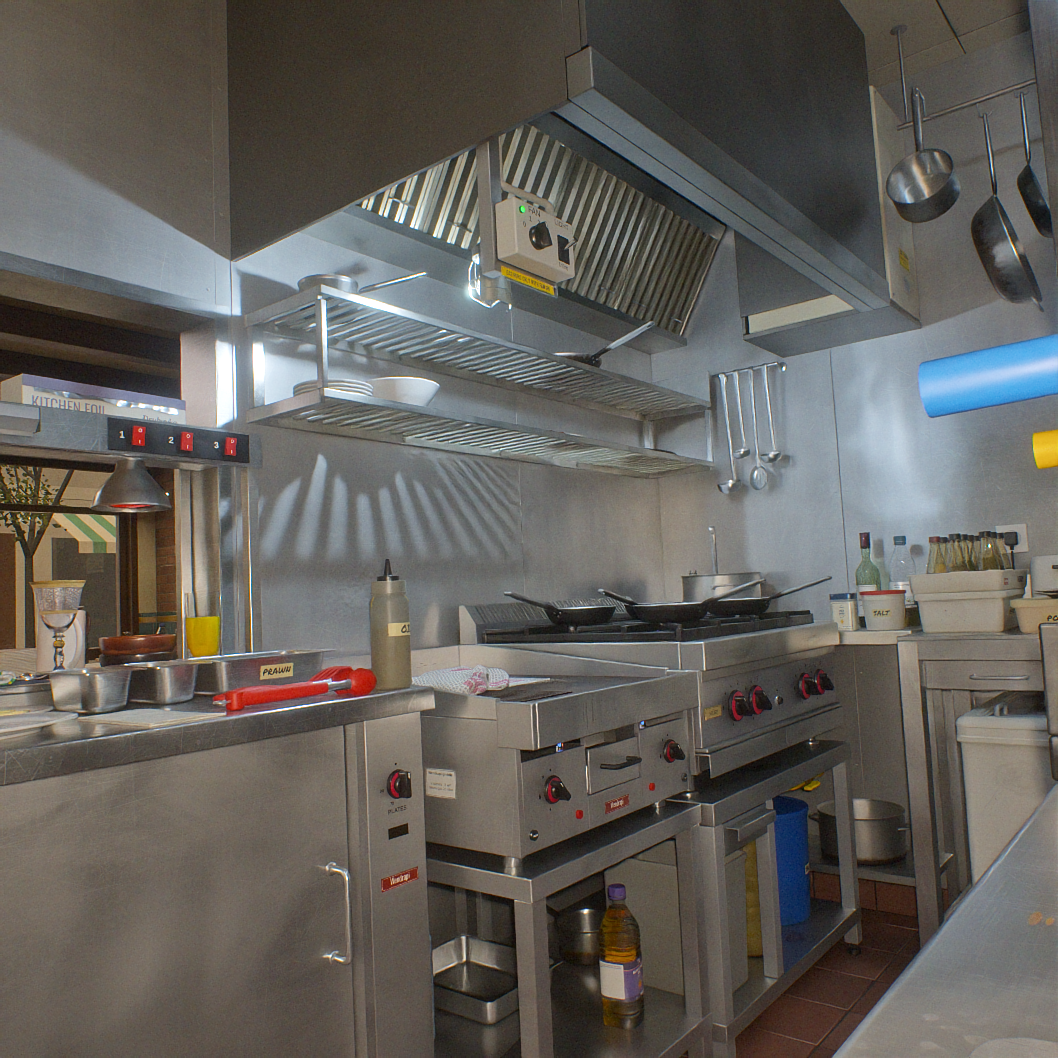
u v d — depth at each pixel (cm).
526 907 148.2
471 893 231.5
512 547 270.3
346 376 225.1
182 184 193.3
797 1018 217.9
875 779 287.7
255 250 195.9
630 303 307.0
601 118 148.6
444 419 220.9
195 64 198.4
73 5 177.4
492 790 153.2
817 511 302.7
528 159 247.2
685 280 323.9
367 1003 143.3
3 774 101.5
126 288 181.1
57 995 109.5
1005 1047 20.6
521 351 237.3
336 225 214.4
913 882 249.7
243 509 182.2
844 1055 32.9
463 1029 187.8
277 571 203.8
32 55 170.2
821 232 216.4
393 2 169.4
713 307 329.7
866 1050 33.1
